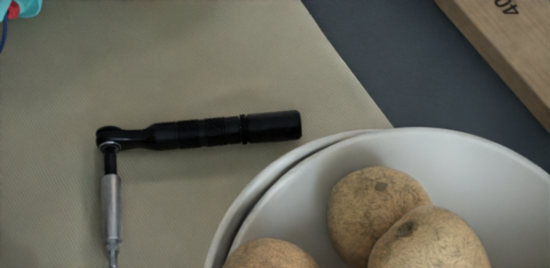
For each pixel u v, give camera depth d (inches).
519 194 21.09
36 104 27.11
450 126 26.72
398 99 27.14
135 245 25.14
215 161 26.23
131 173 26.10
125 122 26.82
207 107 27.01
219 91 27.24
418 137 21.20
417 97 27.16
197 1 28.66
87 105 27.07
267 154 26.31
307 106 26.99
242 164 26.18
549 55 26.85
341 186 20.65
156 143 26.00
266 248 19.51
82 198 25.77
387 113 26.94
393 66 27.64
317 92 27.20
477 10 27.58
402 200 20.13
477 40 27.58
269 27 28.11
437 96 27.17
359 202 20.26
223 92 27.22
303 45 27.91
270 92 27.21
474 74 27.49
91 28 28.28
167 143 26.02
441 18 28.38
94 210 25.61
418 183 20.52
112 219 25.06
